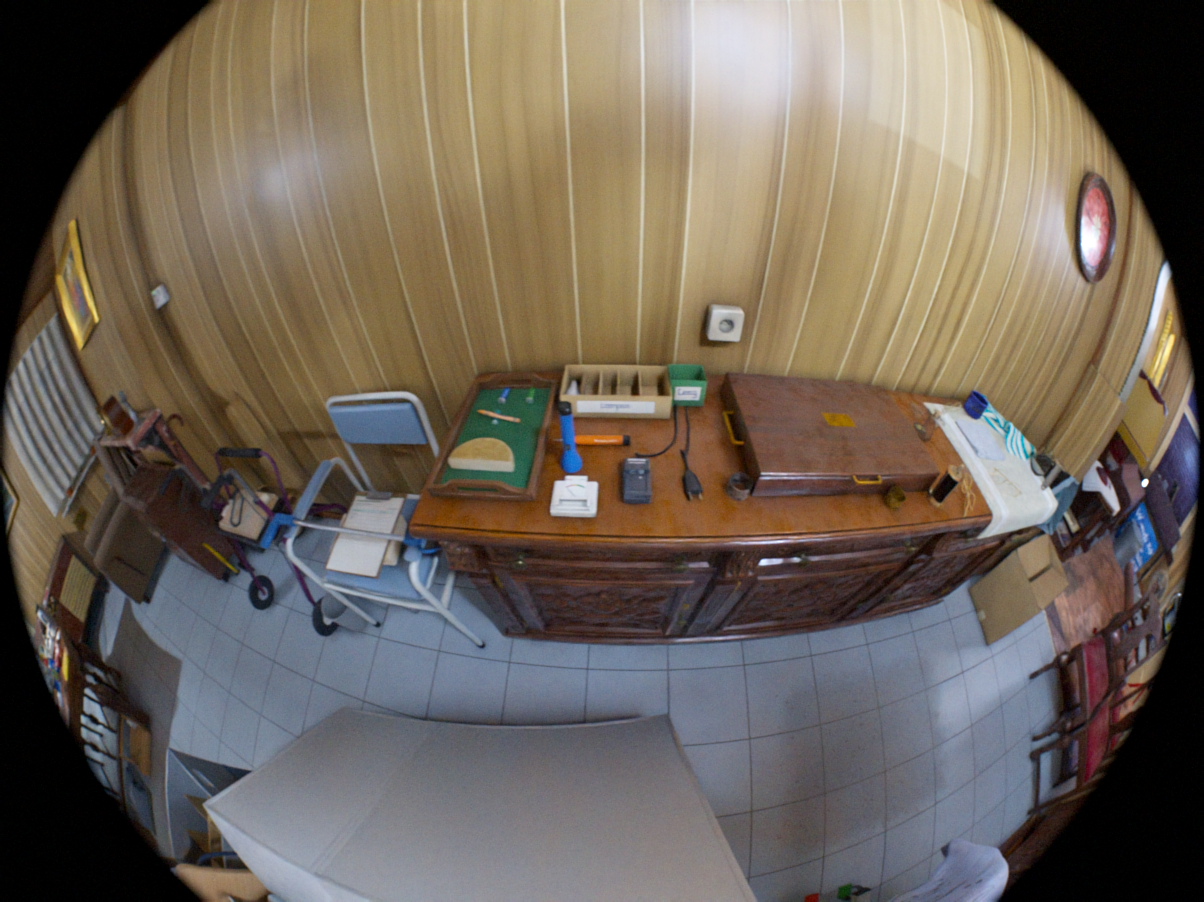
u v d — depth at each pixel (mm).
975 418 826
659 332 903
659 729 872
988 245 522
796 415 745
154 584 1166
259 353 930
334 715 821
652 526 645
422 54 380
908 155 449
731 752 977
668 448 773
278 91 324
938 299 700
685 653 1269
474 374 1019
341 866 230
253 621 1220
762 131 514
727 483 706
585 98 499
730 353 932
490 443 749
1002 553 1107
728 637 1190
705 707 1112
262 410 1134
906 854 416
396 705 1086
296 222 630
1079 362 613
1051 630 829
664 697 1152
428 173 604
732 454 760
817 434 702
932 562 808
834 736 942
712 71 429
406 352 962
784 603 978
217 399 1083
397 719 894
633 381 917
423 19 306
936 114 328
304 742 612
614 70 449
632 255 760
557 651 1291
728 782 895
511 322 897
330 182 573
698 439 794
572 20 357
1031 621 950
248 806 250
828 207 610
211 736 686
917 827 499
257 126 377
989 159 334
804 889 479
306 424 1188
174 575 1271
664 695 1158
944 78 230
